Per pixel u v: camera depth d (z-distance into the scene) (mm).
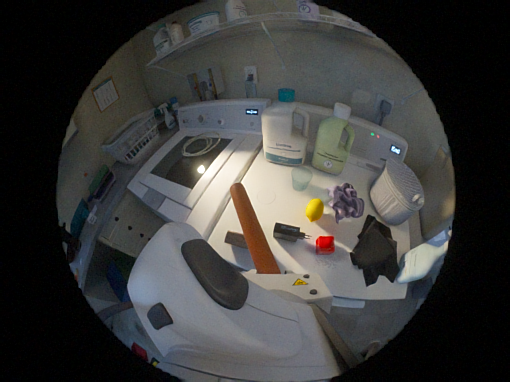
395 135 399
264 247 171
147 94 922
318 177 500
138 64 591
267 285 102
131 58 471
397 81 260
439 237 243
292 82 594
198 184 537
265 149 528
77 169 458
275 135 450
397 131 471
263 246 171
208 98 790
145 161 765
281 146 479
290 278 113
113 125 721
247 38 426
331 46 327
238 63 582
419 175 526
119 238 666
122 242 693
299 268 332
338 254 335
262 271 152
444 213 167
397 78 246
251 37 417
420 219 351
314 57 422
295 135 446
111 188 630
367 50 237
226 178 542
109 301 435
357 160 539
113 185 644
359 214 380
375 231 321
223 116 715
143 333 626
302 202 447
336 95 545
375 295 230
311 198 452
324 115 511
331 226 387
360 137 485
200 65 630
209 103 699
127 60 447
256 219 201
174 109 911
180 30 275
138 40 326
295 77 562
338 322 718
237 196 224
